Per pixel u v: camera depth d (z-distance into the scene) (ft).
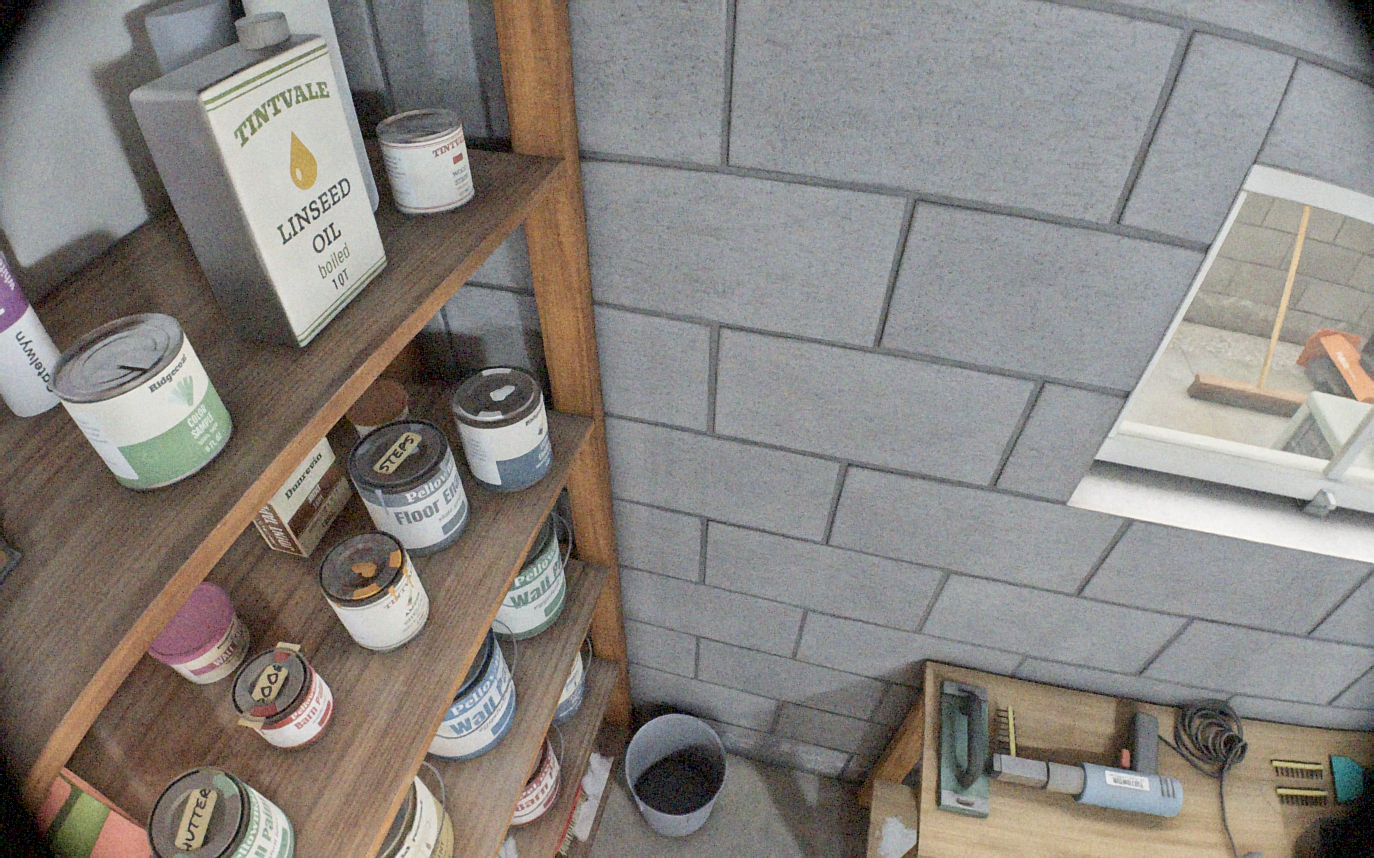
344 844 1.812
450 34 2.263
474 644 2.314
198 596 2.163
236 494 1.188
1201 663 3.514
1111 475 3.126
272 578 2.467
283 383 1.417
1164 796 3.240
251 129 1.225
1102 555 3.168
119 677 0.957
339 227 1.542
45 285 1.698
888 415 2.911
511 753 3.203
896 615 3.891
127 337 1.160
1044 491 2.972
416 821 2.440
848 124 2.150
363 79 2.456
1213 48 1.707
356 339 1.535
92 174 1.770
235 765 1.950
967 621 3.763
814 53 2.030
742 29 2.034
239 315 1.460
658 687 5.357
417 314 1.633
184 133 1.154
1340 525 2.891
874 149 2.182
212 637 2.049
